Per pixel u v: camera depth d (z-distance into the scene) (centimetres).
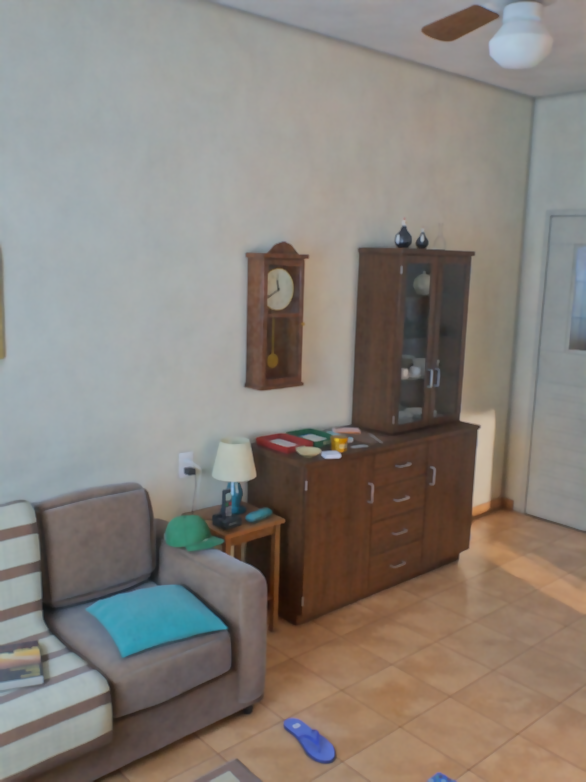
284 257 361.3
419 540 417.7
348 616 381.1
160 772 263.4
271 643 352.6
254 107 353.0
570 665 340.9
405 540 409.0
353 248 411.5
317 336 403.6
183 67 324.9
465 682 324.8
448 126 449.2
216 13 331.7
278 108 362.5
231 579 283.9
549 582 428.3
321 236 394.2
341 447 368.3
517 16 212.4
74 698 232.9
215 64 335.3
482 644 357.2
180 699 268.7
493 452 538.2
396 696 313.0
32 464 306.9
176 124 326.9
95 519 290.8
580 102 481.3
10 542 265.8
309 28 363.2
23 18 277.7
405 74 417.6
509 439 545.5
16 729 220.4
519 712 304.4
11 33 275.7
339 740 283.5
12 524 267.0
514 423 541.0
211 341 357.4
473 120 464.2
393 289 397.1
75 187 300.9
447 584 421.8
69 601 286.7
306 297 393.8
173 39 319.7
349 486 371.4
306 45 368.0
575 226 492.2
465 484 439.6
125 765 266.4
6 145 280.6
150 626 262.4
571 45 379.0
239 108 347.5
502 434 542.5
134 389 333.4
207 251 347.9
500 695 315.9
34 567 271.3
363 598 401.6
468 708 306.1
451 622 377.9
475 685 322.7
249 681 286.7
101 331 318.3
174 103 324.7
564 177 494.3
